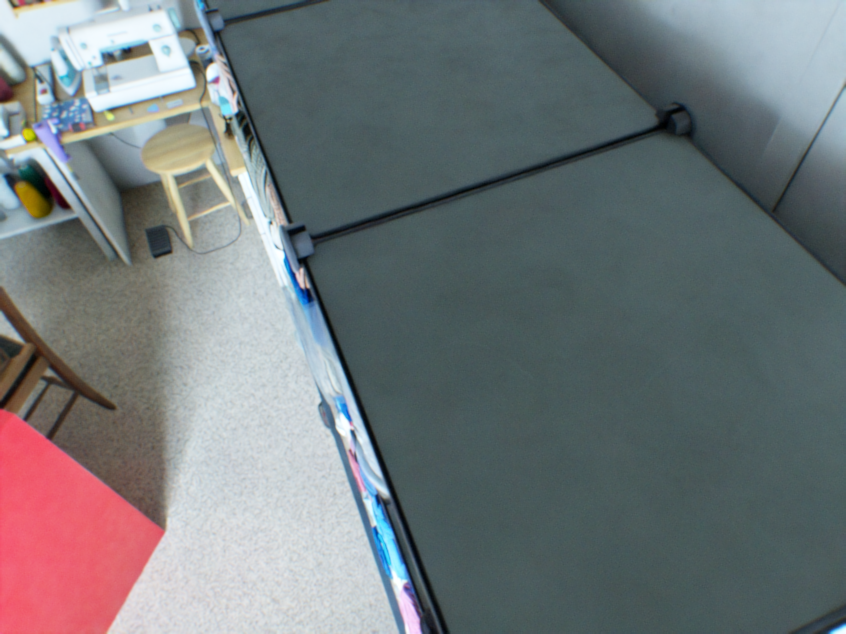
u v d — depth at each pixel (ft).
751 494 0.957
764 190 1.633
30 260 9.792
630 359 1.110
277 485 7.373
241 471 7.501
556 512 0.953
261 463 7.552
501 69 1.682
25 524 5.095
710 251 1.255
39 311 9.166
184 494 7.375
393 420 1.062
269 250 8.334
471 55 1.730
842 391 1.054
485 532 0.941
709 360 1.101
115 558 6.335
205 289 9.283
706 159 1.423
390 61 1.731
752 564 0.897
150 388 8.284
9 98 8.185
